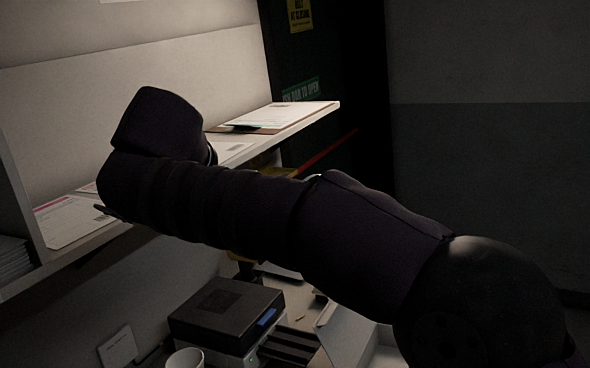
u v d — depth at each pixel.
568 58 2.049
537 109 2.187
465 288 0.246
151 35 1.078
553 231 2.369
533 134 2.237
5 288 0.582
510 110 2.245
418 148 2.542
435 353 0.252
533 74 2.138
